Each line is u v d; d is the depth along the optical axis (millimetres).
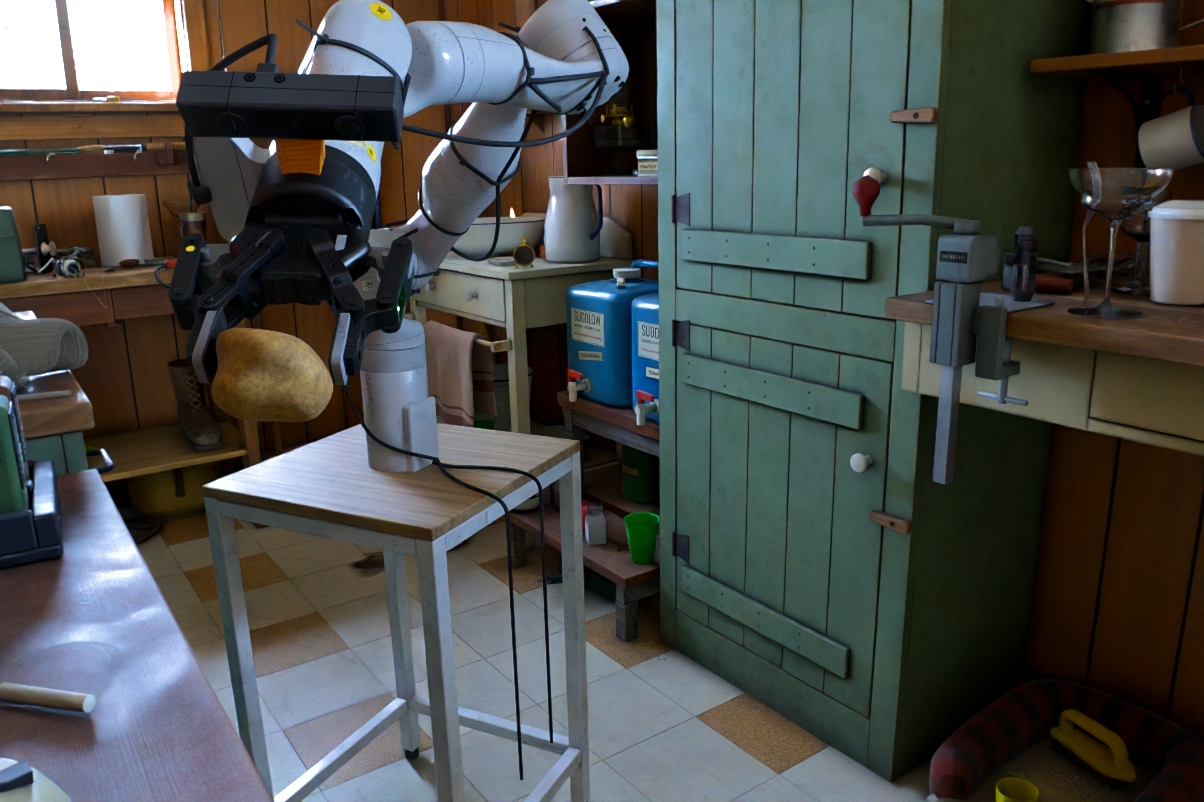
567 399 2488
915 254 1379
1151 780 1498
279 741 1748
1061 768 1543
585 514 2260
